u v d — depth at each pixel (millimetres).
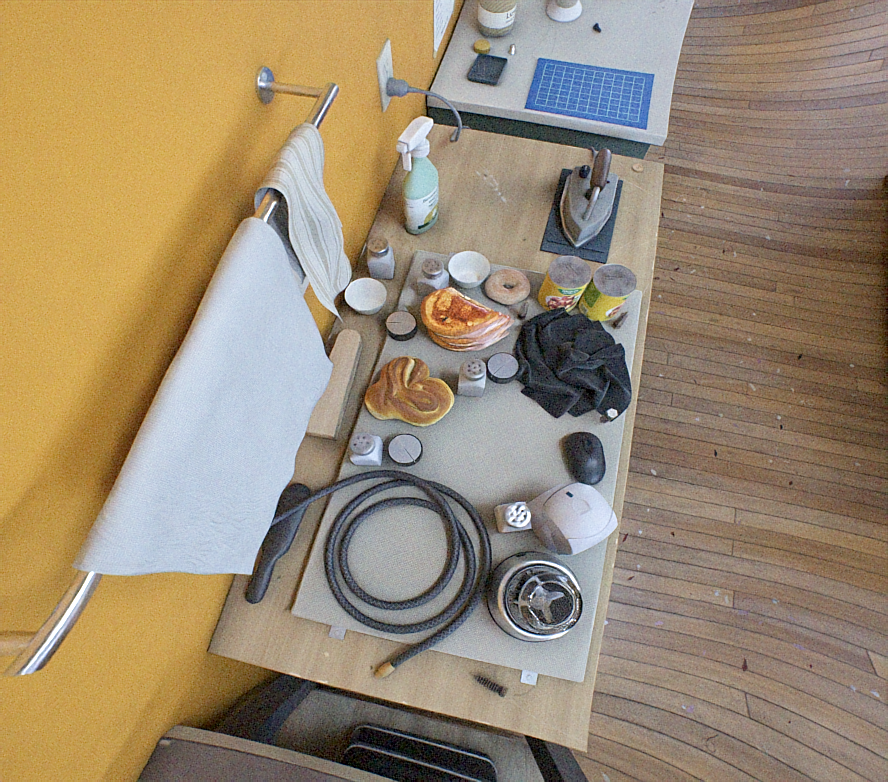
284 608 809
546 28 1352
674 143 2326
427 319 910
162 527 403
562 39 1336
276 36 548
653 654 1525
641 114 1227
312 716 1277
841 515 1685
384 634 776
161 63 405
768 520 1678
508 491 859
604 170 974
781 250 2098
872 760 1471
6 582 391
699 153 2303
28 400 358
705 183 2234
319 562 816
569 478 868
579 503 710
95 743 583
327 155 770
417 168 930
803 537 1657
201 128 465
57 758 539
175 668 694
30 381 355
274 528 831
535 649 768
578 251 1065
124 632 550
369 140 938
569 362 906
